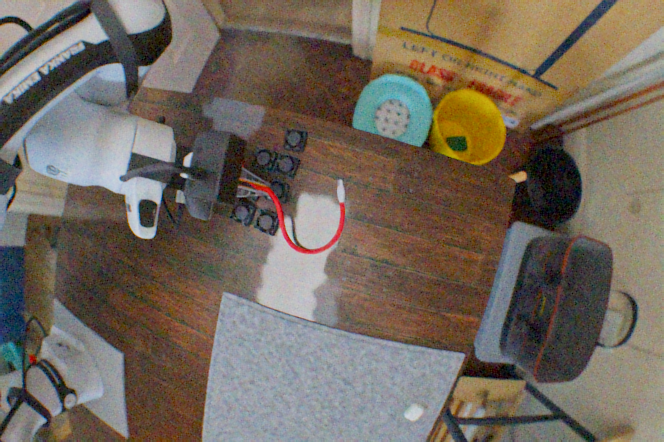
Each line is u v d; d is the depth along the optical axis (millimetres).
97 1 132
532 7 573
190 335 427
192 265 439
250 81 1274
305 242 444
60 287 428
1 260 916
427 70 1057
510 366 1143
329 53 1288
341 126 462
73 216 445
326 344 425
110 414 389
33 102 106
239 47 1295
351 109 1259
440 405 412
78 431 381
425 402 413
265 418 409
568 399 721
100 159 203
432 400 414
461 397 904
